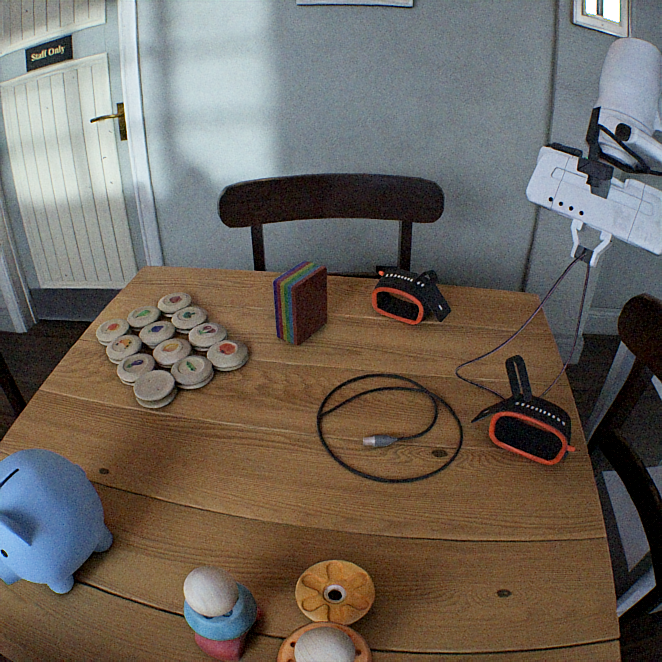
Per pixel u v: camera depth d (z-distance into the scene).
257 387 0.727
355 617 0.412
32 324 2.207
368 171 1.616
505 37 1.284
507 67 1.345
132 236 1.940
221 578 0.353
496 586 0.449
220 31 1.357
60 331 2.168
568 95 1.338
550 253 1.683
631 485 0.695
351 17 1.309
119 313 0.897
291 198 1.122
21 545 0.360
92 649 0.371
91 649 0.371
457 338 0.824
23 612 0.389
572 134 1.415
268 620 0.427
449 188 1.621
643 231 0.471
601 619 0.388
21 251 2.019
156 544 0.498
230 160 1.629
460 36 1.307
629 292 1.990
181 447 0.626
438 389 0.719
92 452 0.608
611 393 0.973
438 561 0.484
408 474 0.590
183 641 0.398
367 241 1.768
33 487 0.391
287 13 1.313
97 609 0.415
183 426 0.658
